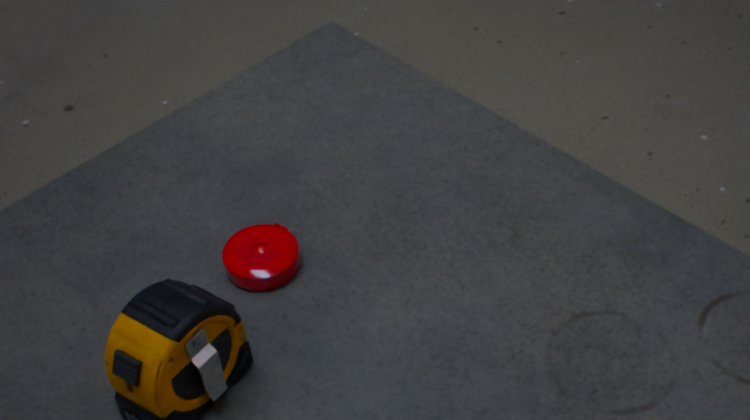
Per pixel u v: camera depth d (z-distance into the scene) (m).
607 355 0.503
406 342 0.514
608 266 0.544
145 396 0.442
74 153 0.631
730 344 0.504
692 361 0.498
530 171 0.598
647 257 0.547
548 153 0.608
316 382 0.499
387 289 0.539
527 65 0.675
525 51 0.685
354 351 0.511
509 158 0.607
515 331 0.516
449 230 0.567
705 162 0.602
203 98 0.659
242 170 0.609
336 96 0.655
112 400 0.496
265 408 0.489
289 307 0.533
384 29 0.710
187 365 0.450
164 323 0.431
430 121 0.634
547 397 0.487
